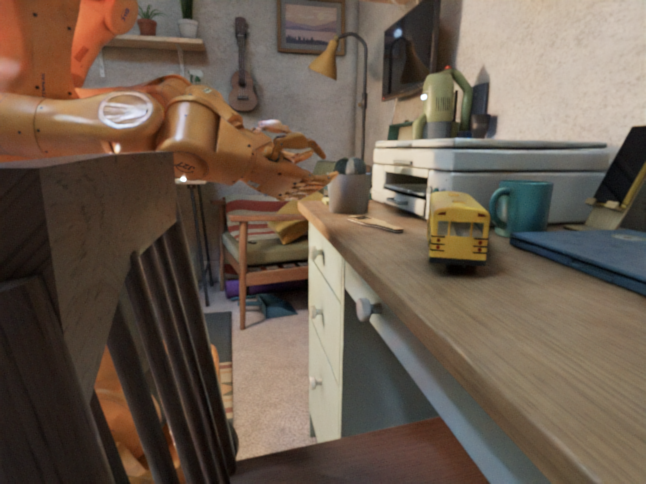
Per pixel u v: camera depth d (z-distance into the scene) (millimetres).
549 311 368
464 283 442
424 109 1252
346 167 892
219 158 539
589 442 203
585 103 888
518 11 1089
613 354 291
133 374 226
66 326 110
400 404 833
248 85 2412
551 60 980
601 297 405
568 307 378
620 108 807
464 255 454
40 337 97
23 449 96
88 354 134
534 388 249
